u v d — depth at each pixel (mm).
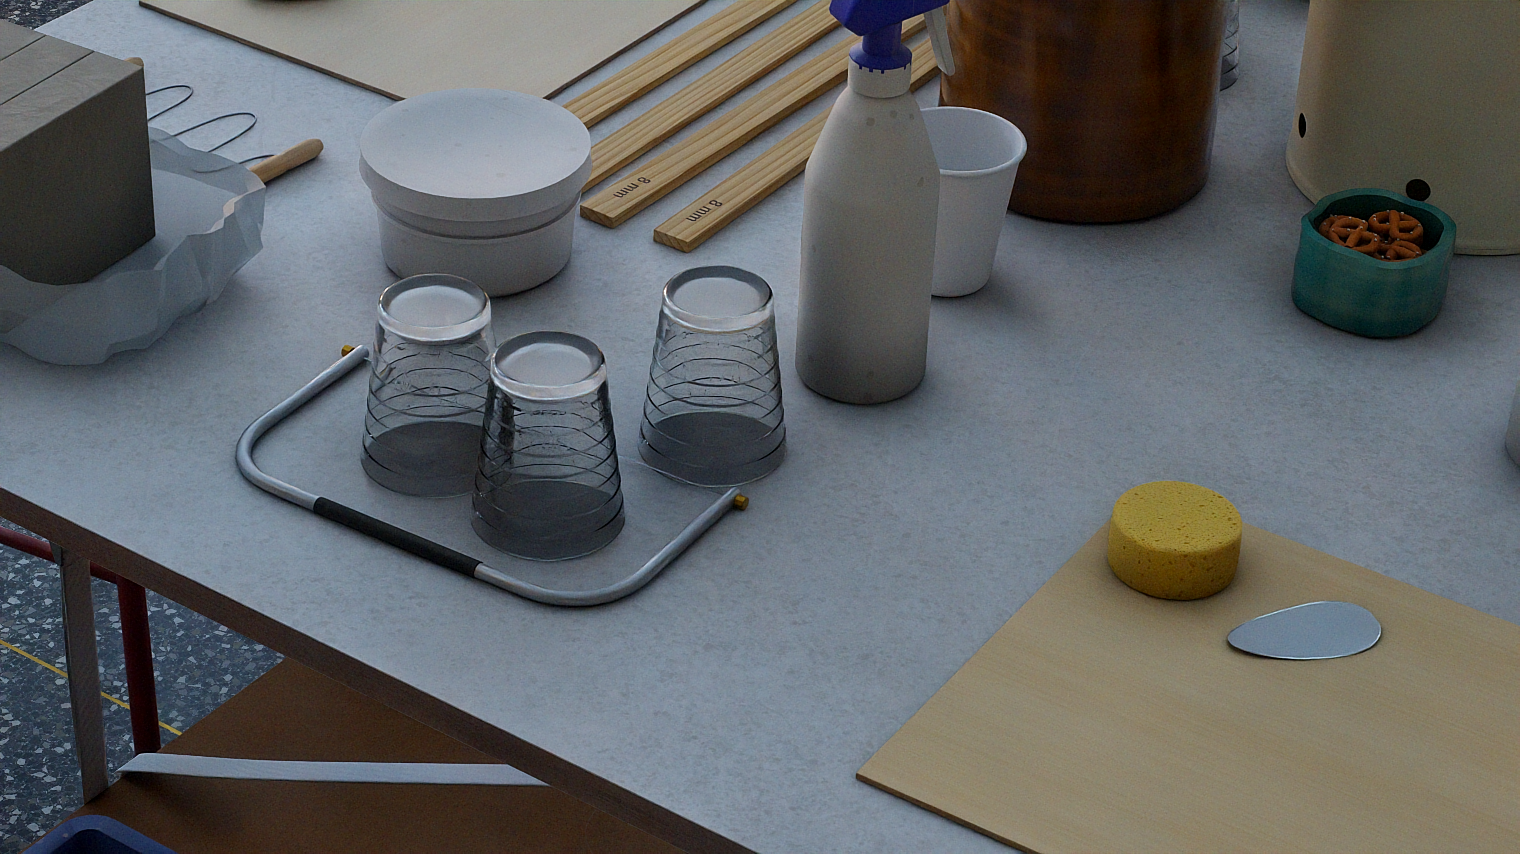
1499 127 1895
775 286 1880
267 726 2420
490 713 1544
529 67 2086
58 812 2659
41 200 1792
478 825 2336
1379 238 1852
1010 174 1834
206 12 2132
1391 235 1873
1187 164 1955
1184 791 1510
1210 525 1637
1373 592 1646
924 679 1579
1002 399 1789
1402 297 1840
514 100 1900
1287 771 1525
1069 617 1618
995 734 1539
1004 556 1666
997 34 1904
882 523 1686
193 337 1810
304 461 1713
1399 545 1688
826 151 1716
